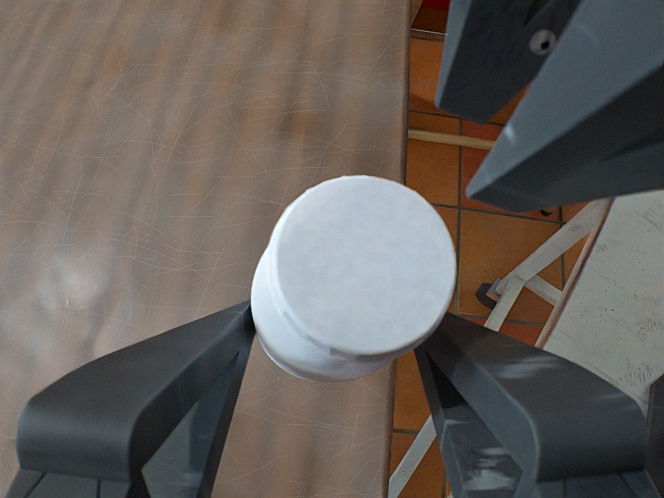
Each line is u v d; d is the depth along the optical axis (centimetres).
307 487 24.6
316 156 31.1
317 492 24.6
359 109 32.5
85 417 7.0
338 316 8.9
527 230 113.2
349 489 24.7
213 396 11.8
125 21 34.5
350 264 9.2
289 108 32.3
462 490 10.1
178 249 28.6
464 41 7.1
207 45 33.9
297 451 25.2
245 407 25.9
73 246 28.4
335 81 33.2
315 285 9.0
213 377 10.8
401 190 9.6
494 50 7.2
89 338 26.6
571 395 7.6
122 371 8.6
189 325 11.5
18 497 6.4
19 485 6.6
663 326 48.8
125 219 29.1
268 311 11.1
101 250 28.4
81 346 26.4
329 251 9.2
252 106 32.2
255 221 29.5
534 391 7.9
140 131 31.2
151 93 32.3
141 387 8.0
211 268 28.4
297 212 9.3
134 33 34.1
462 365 10.0
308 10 35.4
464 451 10.7
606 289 49.9
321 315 8.9
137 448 7.1
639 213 53.2
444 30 131.2
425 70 127.5
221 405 11.6
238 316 12.6
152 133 31.2
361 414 26.0
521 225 113.6
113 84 32.5
